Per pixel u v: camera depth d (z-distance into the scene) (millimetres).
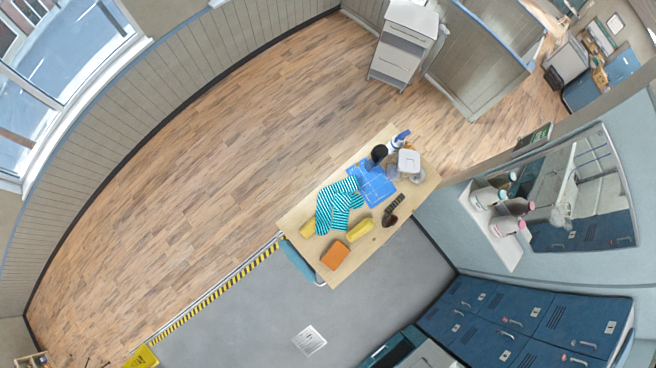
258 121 2230
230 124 2227
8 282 1042
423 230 1925
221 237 1964
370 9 2265
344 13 2626
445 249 1754
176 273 1875
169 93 1960
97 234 1942
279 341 1736
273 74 2368
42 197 1312
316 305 1820
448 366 941
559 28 3096
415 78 2362
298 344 1738
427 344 1273
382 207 1127
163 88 1856
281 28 2321
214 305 1811
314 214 1122
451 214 1356
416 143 2168
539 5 3289
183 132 2216
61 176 1436
